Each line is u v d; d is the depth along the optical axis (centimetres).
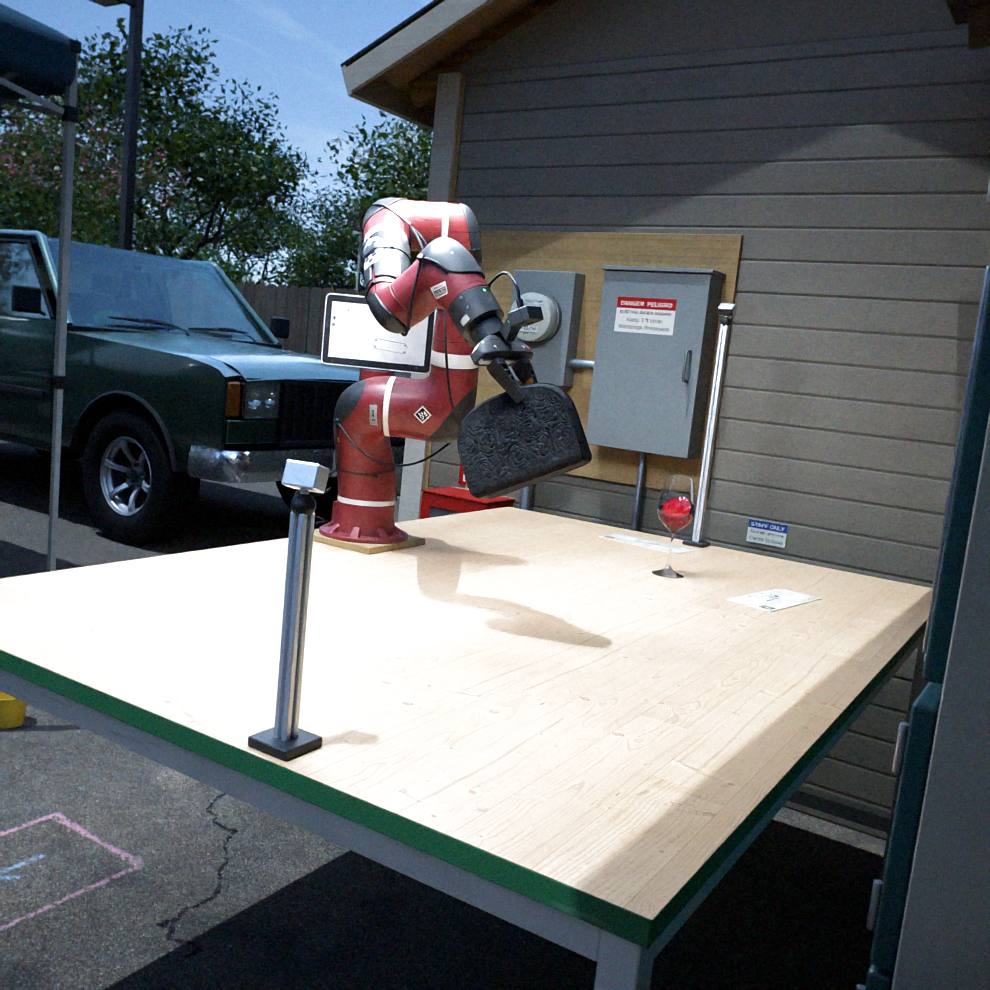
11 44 367.0
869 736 286.3
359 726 118.6
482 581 202.5
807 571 250.8
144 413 556.7
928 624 75.5
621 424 311.1
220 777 112.3
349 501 224.5
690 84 304.1
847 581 242.8
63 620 148.5
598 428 315.7
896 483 277.9
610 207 321.5
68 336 583.5
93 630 145.1
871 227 277.5
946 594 72.3
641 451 307.9
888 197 274.6
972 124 262.0
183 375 528.3
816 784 295.6
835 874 262.5
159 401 540.3
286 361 566.4
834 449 286.8
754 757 121.4
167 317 799.6
